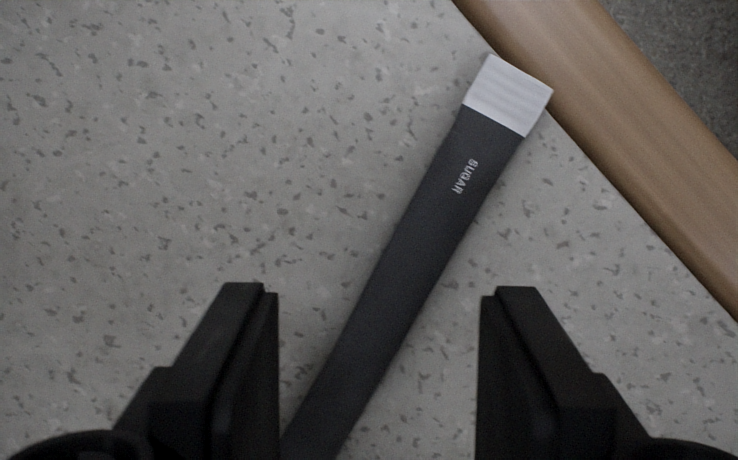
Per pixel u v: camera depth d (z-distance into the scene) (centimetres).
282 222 13.9
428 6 13.2
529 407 7.6
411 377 14.3
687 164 13.5
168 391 7.4
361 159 13.7
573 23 13.2
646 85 13.3
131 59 13.5
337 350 13.7
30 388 14.5
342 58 13.4
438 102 13.5
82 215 14.0
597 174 13.6
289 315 14.2
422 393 14.4
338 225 13.9
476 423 11.3
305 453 13.9
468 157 13.0
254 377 8.9
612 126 13.5
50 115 13.7
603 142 13.5
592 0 13.3
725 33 100.2
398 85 13.4
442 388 14.3
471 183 13.1
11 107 13.7
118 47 13.5
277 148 13.7
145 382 9.6
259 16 13.3
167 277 14.1
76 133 13.7
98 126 13.7
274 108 13.6
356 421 14.0
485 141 13.0
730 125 102.0
